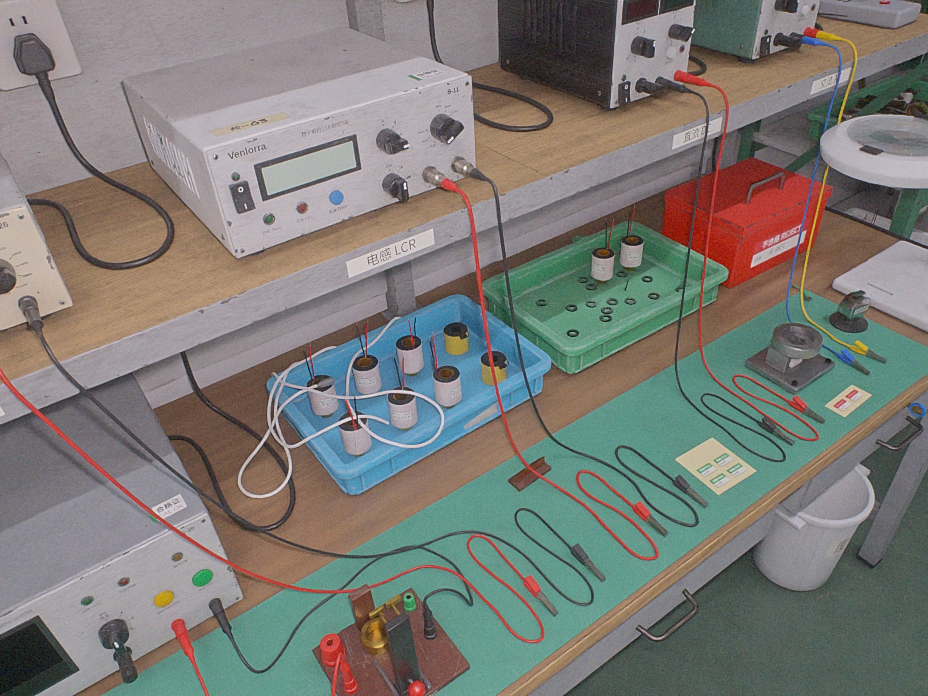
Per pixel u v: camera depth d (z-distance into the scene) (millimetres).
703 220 1298
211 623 837
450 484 982
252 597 861
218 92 724
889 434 1210
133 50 865
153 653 812
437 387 1051
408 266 1241
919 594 1659
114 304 648
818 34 1057
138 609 758
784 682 1519
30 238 579
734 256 1269
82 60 839
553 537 901
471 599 828
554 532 903
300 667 786
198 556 771
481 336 1208
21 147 846
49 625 702
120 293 662
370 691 748
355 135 679
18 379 564
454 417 995
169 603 774
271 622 831
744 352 1162
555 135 893
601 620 811
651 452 1003
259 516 958
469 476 991
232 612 847
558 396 1108
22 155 851
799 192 1314
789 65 1046
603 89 913
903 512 1610
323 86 720
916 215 1472
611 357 1175
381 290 1269
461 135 751
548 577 856
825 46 1105
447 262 1328
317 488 990
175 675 787
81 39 829
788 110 1803
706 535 890
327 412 1064
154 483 785
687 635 1614
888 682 1506
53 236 759
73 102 855
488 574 864
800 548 1581
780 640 1592
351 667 770
